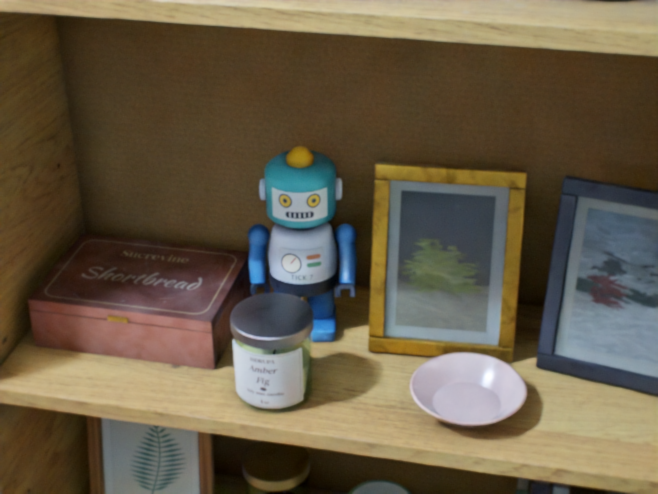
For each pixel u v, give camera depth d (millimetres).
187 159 1290
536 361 1173
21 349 1219
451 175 1136
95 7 921
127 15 918
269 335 1075
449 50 1155
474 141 1199
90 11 923
